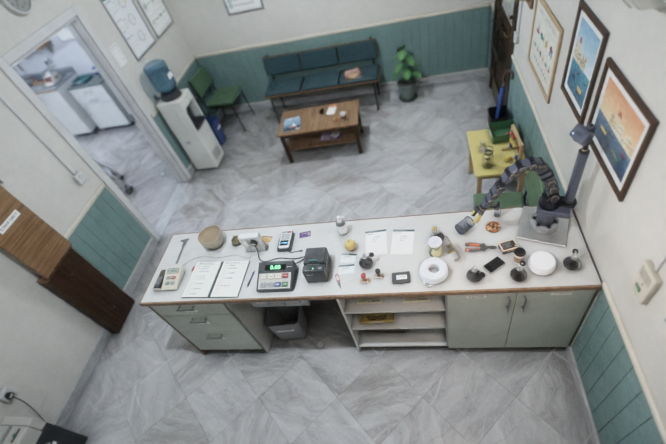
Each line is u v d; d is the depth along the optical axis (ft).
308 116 15.521
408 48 16.764
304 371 10.143
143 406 10.415
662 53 4.820
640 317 5.776
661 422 5.352
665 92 4.815
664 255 5.006
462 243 8.070
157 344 11.621
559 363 9.018
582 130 6.115
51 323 10.379
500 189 6.903
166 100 14.695
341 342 10.463
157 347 11.551
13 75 9.794
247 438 9.335
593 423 7.849
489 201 7.190
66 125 20.983
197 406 10.110
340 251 8.592
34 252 9.616
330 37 16.665
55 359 10.419
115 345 11.909
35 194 10.194
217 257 9.223
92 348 11.555
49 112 10.672
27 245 9.468
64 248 10.387
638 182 5.573
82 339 11.251
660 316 5.259
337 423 9.144
